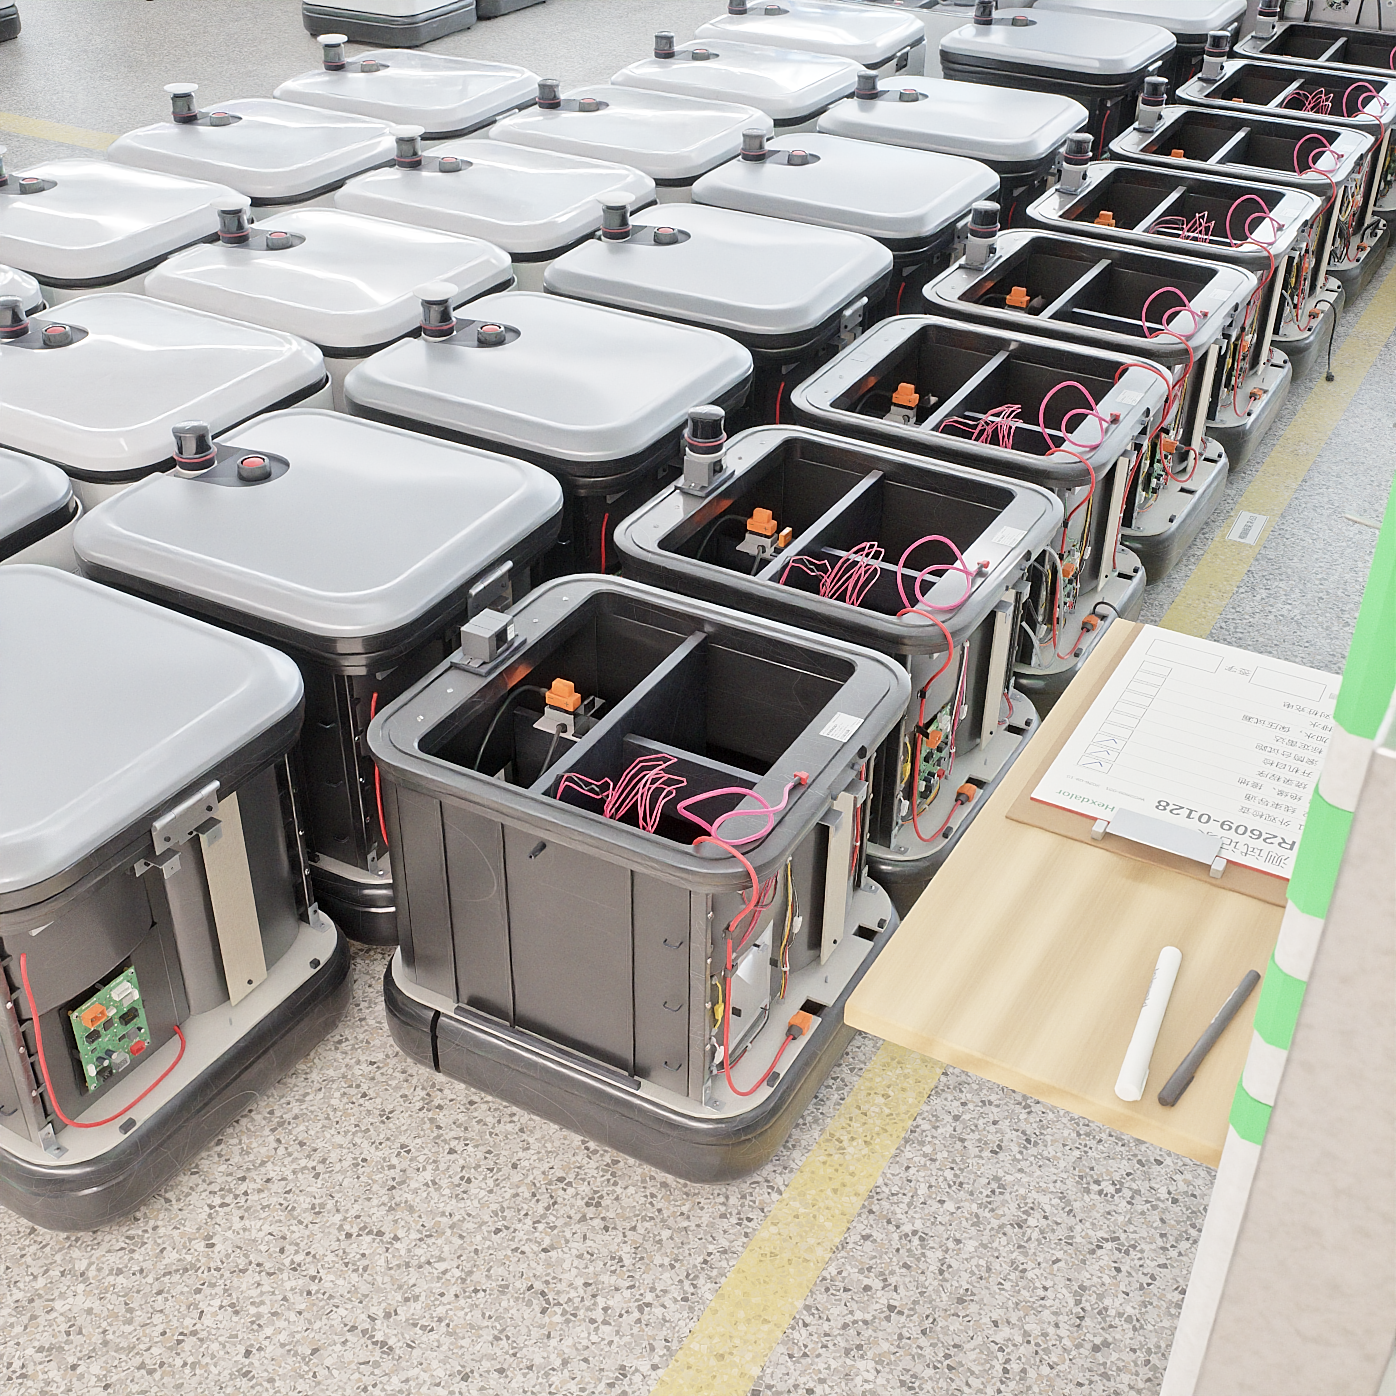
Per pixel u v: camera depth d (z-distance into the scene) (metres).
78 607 2.259
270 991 2.312
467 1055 2.285
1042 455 3.062
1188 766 1.374
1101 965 1.189
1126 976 1.180
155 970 2.170
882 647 2.387
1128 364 3.068
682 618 2.407
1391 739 0.418
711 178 3.824
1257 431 3.930
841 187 3.756
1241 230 4.090
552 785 2.047
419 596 2.326
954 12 5.744
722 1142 2.145
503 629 2.284
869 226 3.619
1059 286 3.761
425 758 2.102
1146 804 1.332
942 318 3.319
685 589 2.516
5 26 7.160
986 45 4.900
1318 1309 0.513
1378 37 5.338
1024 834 1.309
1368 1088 0.465
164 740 2.017
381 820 2.469
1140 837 1.291
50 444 2.716
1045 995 1.164
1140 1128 1.079
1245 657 1.511
